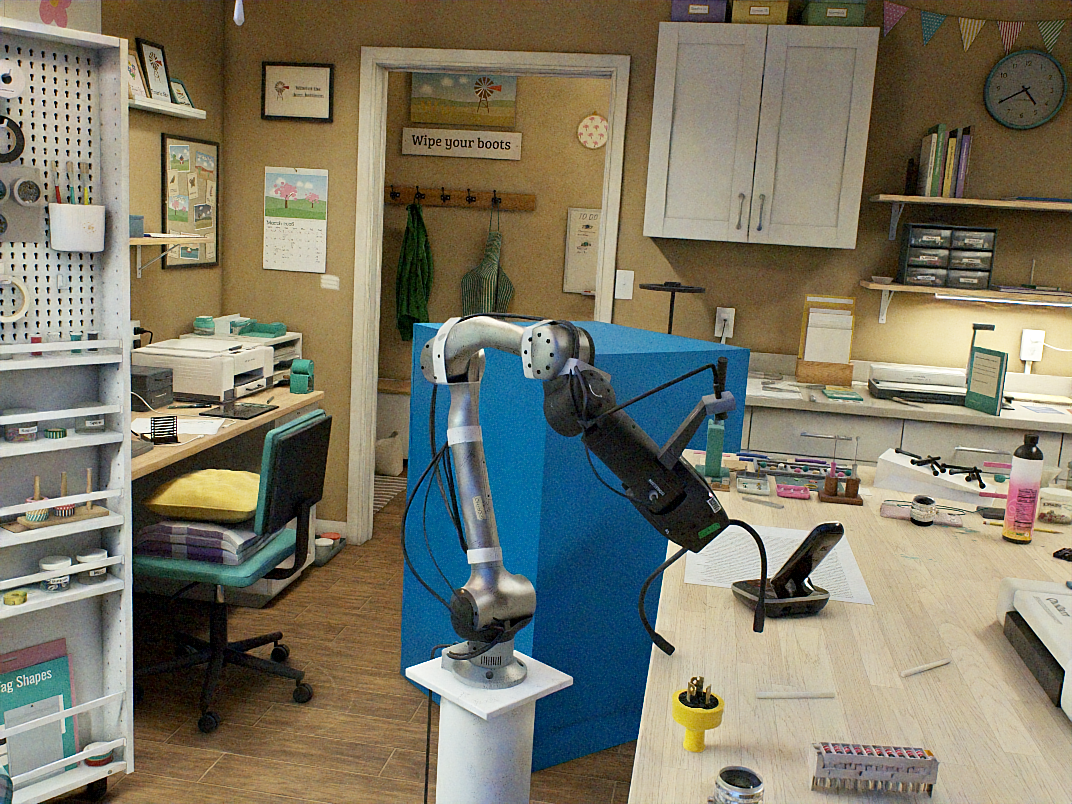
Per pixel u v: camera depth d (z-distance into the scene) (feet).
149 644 11.175
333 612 12.359
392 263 20.058
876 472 7.752
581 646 9.116
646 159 13.335
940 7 12.434
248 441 11.968
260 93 14.112
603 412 4.132
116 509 7.931
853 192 11.958
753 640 4.710
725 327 13.391
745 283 13.362
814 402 11.391
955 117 12.600
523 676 4.736
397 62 13.675
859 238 13.023
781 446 11.613
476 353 4.813
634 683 9.589
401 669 10.795
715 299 13.463
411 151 19.580
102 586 7.822
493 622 4.637
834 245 12.090
